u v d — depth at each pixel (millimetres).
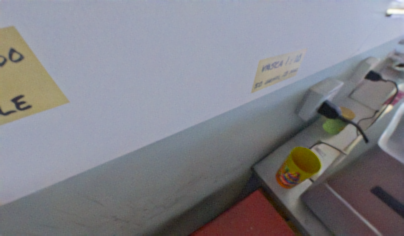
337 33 216
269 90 212
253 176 481
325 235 308
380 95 735
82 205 160
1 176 90
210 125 189
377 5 234
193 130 177
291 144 514
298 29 159
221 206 740
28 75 67
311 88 295
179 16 90
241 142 284
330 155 471
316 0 143
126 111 115
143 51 93
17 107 72
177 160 203
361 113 625
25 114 77
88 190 149
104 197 172
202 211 559
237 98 182
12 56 59
